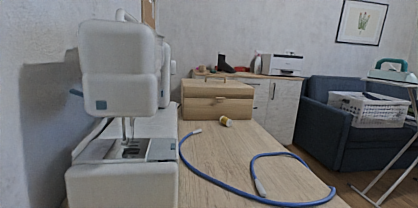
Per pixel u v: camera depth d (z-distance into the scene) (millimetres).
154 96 269
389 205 1407
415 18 2525
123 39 245
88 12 410
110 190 275
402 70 1154
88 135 422
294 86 1996
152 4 1403
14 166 227
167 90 544
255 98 1952
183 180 390
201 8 2044
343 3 2284
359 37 2432
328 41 2387
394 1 2412
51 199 298
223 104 739
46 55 280
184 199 340
